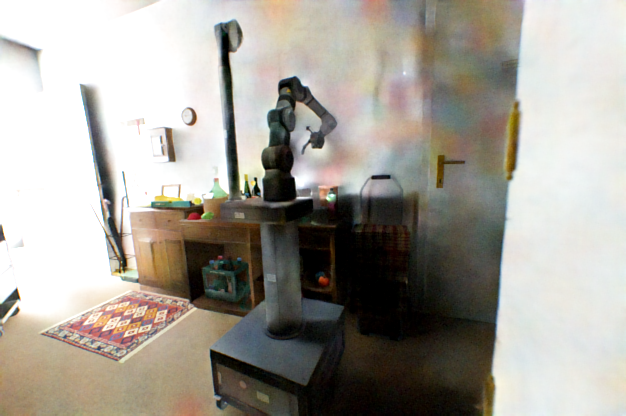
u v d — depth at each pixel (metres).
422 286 1.563
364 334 1.394
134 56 2.110
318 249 1.320
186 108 1.954
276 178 0.911
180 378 1.138
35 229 3.881
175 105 2.040
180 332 1.486
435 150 1.405
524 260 0.233
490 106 1.284
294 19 1.589
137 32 2.057
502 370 0.274
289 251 0.942
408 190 1.513
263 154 0.935
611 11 0.146
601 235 0.151
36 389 1.107
